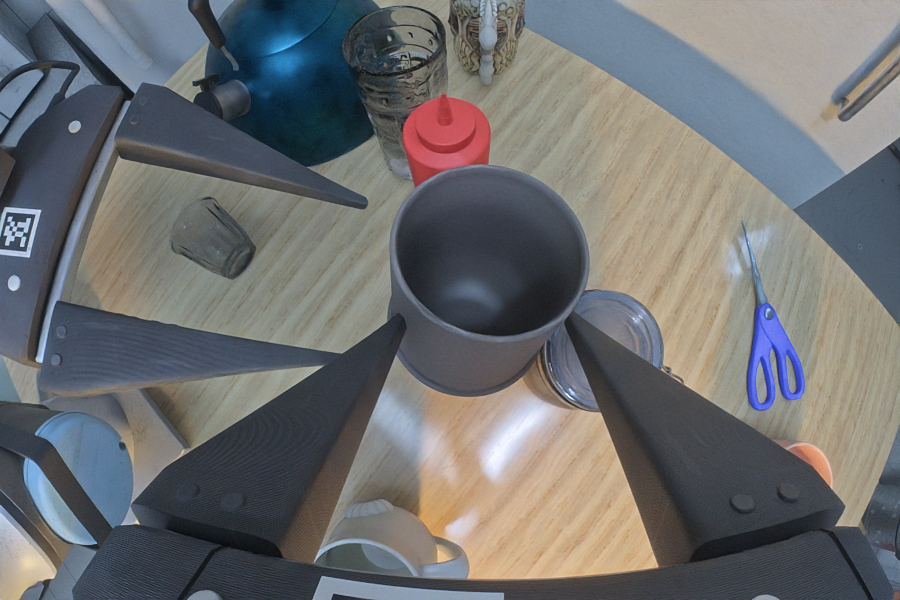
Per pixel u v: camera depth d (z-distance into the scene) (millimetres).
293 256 394
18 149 104
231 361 139
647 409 86
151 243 408
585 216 391
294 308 381
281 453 75
